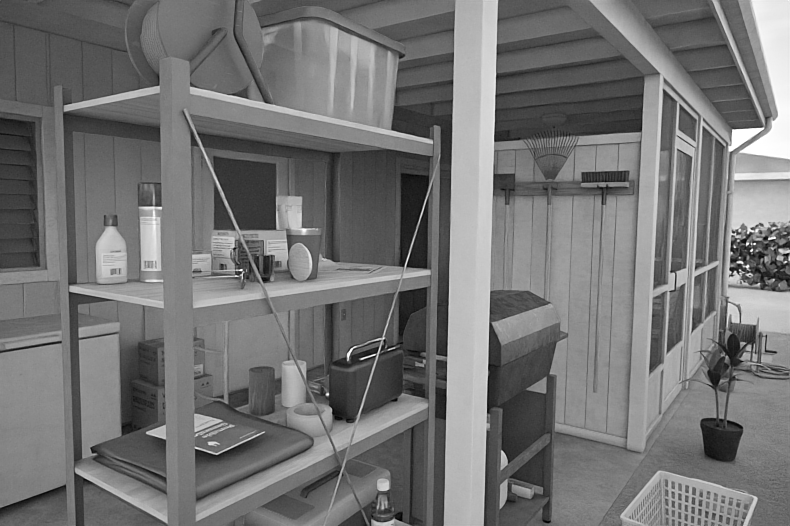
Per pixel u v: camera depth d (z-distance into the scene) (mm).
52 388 2889
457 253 1643
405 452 2456
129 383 3925
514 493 2668
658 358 4059
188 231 963
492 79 1623
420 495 2442
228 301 1043
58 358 2905
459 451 1676
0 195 3308
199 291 1108
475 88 1581
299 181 5132
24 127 3373
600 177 3563
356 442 1376
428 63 4485
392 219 6322
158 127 1336
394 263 6390
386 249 6262
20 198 3384
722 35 3362
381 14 3200
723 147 6420
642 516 2479
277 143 1607
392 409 1578
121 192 3803
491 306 2362
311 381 1708
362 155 5836
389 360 1580
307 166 5204
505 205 3956
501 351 2164
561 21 3263
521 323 2369
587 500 2963
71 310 1203
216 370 4518
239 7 1144
